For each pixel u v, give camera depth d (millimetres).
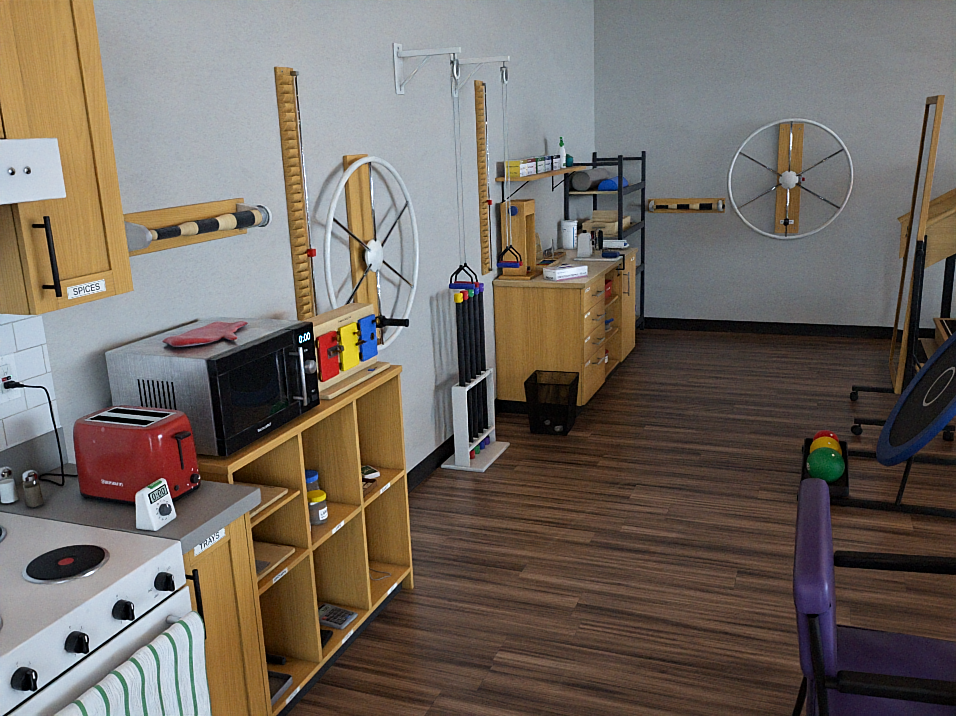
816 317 7095
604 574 3485
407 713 2699
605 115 7295
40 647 1523
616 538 3784
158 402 2356
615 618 3172
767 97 6817
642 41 7044
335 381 2943
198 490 2114
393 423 3265
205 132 2796
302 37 3271
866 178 6710
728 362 6453
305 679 2727
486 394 4841
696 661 2902
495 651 3001
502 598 3338
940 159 6500
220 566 2069
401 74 4016
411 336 4292
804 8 6573
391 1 3903
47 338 2270
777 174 6855
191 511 1996
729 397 5640
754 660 2895
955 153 6456
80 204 1948
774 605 3216
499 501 4206
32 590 1665
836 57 6578
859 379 5914
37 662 1519
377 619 3227
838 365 6264
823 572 1763
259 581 2512
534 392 5032
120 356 2364
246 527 2143
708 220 7208
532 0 5688
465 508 4143
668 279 7448
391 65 3938
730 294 7294
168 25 2614
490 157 5149
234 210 2923
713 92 6949
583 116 7011
